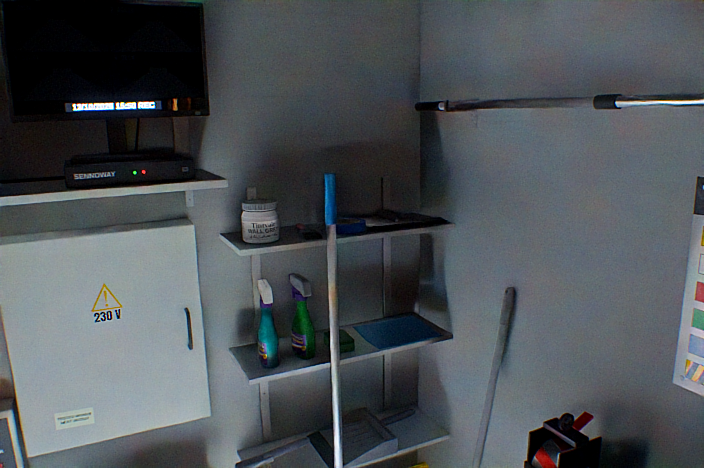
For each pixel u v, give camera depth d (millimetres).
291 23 1512
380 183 1727
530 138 1320
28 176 1305
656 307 1059
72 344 1318
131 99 1207
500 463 1564
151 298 1381
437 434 1734
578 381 1265
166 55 1220
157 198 1447
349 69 1611
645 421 1107
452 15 1534
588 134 1163
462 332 1667
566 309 1276
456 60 1542
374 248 1762
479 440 1485
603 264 1166
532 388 1410
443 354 1776
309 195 1632
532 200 1338
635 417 1129
